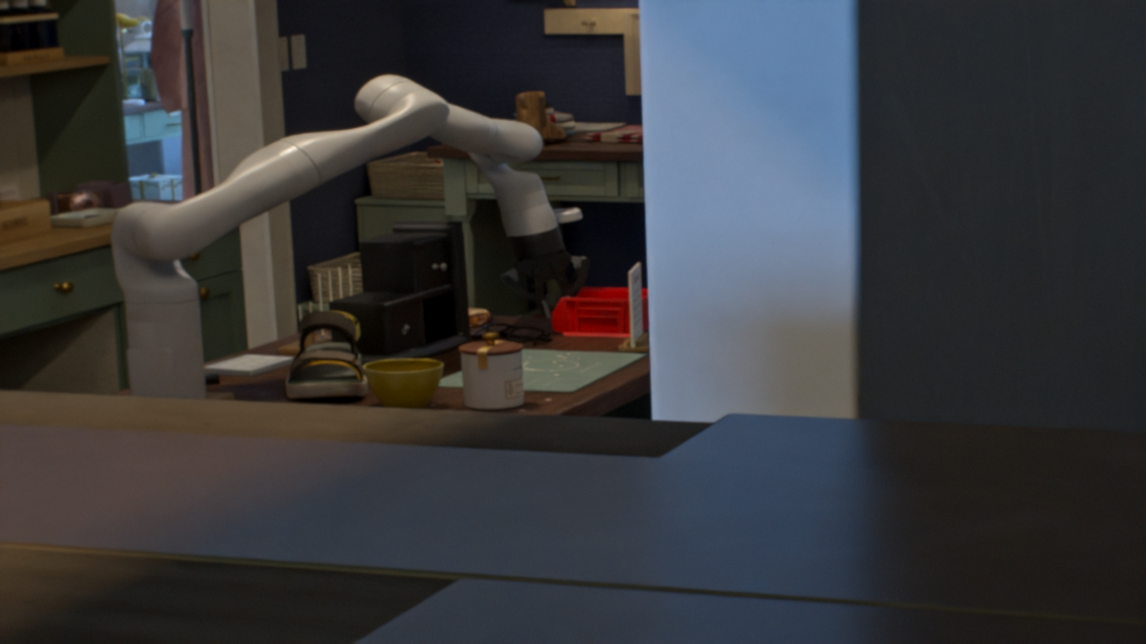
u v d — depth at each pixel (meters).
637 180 7.244
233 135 7.430
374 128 3.664
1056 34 0.563
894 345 0.456
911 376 0.466
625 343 3.967
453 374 3.785
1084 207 0.594
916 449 0.266
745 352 0.449
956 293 0.486
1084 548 0.225
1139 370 0.652
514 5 8.004
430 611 0.211
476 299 7.873
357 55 7.900
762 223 0.442
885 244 0.448
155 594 0.219
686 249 0.448
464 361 3.543
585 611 0.210
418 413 0.293
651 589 0.216
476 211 7.833
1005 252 0.512
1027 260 0.526
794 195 0.439
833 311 0.441
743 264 0.445
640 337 3.969
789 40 0.432
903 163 0.453
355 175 7.938
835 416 0.445
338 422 0.289
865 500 0.244
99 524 0.242
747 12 0.434
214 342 6.204
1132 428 0.650
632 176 7.246
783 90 0.435
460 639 0.203
